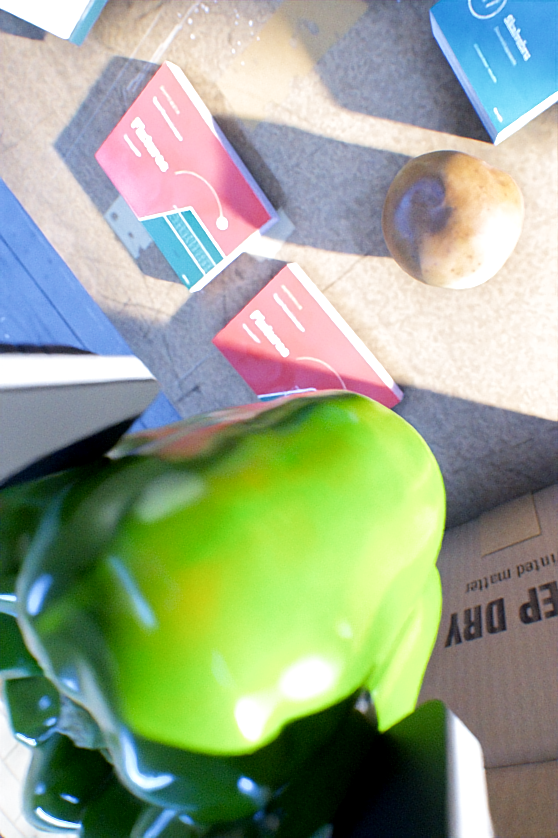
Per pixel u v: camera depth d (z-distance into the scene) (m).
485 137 0.304
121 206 0.422
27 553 0.062
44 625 0.054
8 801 2.076
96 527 0.058
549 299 0.323
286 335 0.386
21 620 0.057
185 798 0.051
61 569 0.056
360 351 0.369
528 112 0.264
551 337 0.330
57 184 0.439
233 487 0.068
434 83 0.305
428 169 0.267
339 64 0.321
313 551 0.067
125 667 0.050
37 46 0.399
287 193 0.364
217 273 0.409
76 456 0.076
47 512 0.066
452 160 0.262
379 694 0.076
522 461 0.367
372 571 0.073
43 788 0.080
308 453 0.084
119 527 0.058
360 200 0.346
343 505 0.077
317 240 0.368
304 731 0.058
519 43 0.255
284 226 0.374
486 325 0.343
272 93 0.343
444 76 0.301
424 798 0.055
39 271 1.630
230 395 0.448
